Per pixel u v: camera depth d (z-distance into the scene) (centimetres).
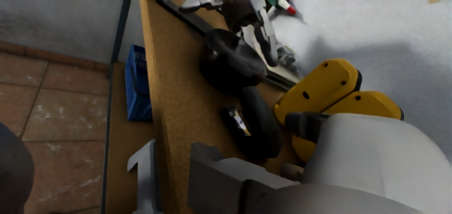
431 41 35.9
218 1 28.1
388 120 7.3
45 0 84.1
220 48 22.4
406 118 37.5
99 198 78.3
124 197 69.8
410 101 37.3
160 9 33.9
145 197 57.3
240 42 27.8
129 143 84.5
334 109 23.3
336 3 51.4
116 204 67.0
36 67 99.4
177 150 16.1
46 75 99.7
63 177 76.1
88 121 96.5
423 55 36.5
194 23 36.8
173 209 13.2
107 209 64.6
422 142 5.1
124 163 77.7
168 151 15.7
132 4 96.9
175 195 13.6
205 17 46.7
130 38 111.6
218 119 22.4
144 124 95.7
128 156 80.5
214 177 7.8
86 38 103.4
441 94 34.1
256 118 18.8
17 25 88.4
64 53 106.3
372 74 42.9
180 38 30.8
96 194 78.6
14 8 82.9
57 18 91.2
